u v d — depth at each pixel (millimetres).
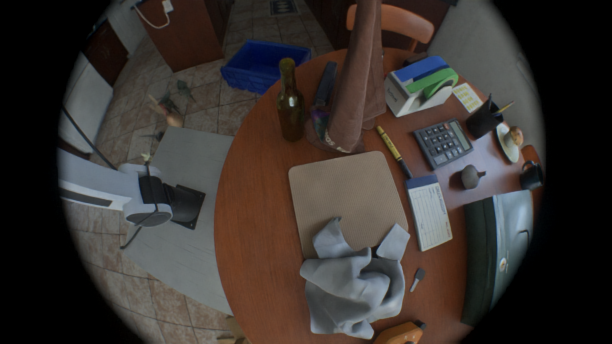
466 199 314
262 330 223
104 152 1192
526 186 284
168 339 603
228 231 298
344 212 310
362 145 363
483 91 714
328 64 410
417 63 347
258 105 415
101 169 149
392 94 383
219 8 1487
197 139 425
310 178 337
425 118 405
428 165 351
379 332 215
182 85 1247
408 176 330
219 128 1270
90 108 1088
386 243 279
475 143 376
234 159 357
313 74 460
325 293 244
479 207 258
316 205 315
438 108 421
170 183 375
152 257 298
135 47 1961
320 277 222
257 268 272
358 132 298
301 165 348
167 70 1621
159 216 223
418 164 352
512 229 191
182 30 1201
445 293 233
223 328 714
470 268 238
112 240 866
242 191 330
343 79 227
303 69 469
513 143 334
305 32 1826
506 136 362
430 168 348
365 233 293
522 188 304
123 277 757
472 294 200
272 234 298
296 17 2008
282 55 1396
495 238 196
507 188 316
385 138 366
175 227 333
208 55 1542
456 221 295
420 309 226
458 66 851
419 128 391
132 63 1810
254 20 1999
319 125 362
